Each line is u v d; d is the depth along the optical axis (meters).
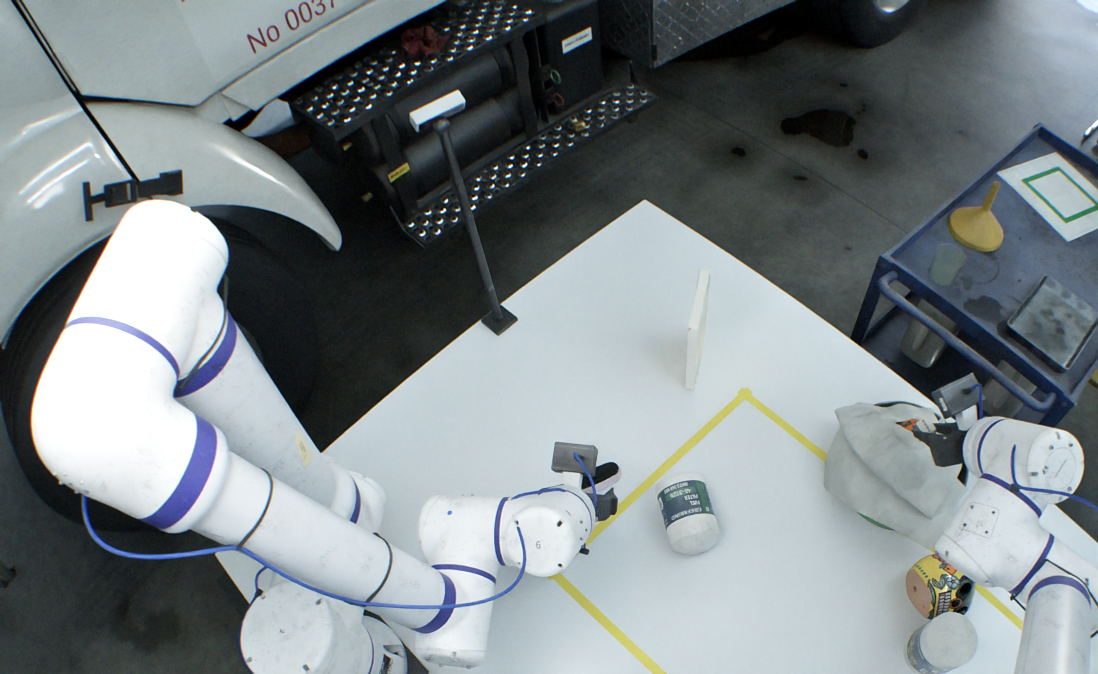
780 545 1.366
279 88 1.538
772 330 1.537
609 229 1.645
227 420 0.689
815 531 1.375
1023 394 1.430
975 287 1.580
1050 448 0.849
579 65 2.172
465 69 1.895
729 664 1.290
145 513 0.549
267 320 1.931
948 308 1.529
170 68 1.248
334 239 1.887
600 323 1.546
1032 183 1.722
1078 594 0.810
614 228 1.646
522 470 1.425
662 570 1.352
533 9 1.940
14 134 1.056
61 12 0.936
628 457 1.432
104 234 1.301
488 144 2.188
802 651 1.297
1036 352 1.496
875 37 3.105
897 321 1.953
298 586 1.009
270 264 1.818
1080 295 1.582
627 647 1.303
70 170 1.151
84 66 1.072
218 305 0.603
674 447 1.438
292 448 0.824
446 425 1.463
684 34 2.277
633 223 1.652
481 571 0.992
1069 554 0.875
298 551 0.701
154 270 0.510
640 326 1.542
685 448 1.437
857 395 1.479
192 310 0.553
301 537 0.697
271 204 1.632
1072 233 1.657
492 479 1.419
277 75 1.500
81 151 1.153
